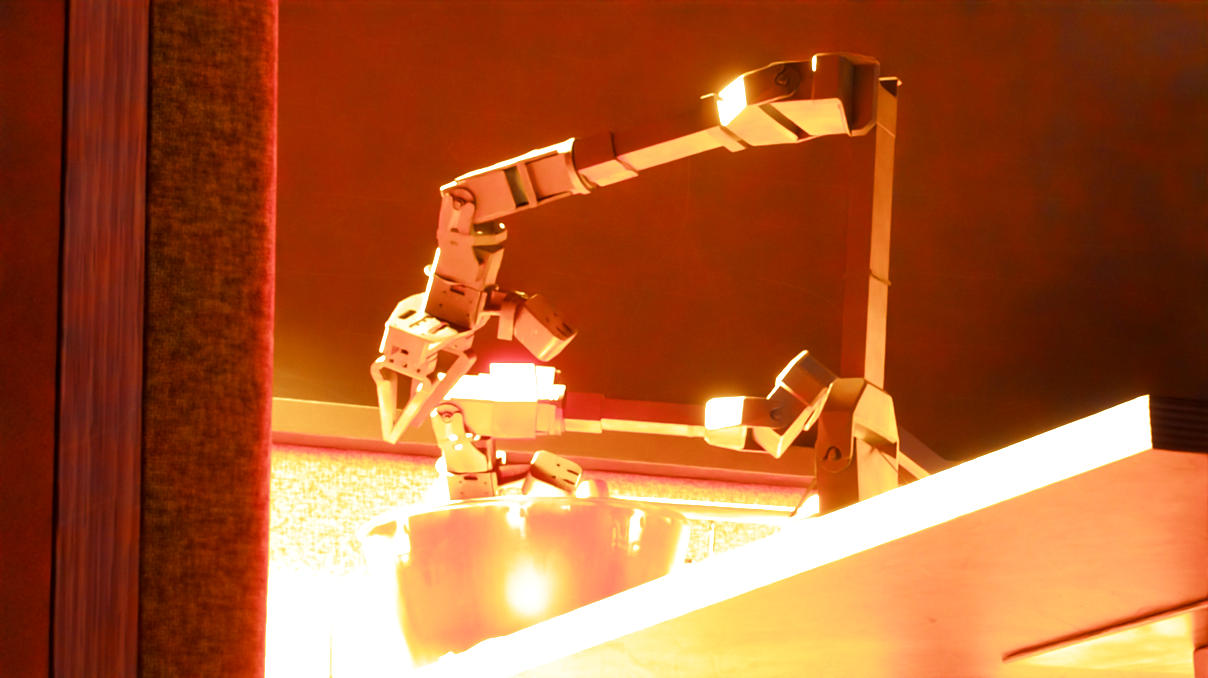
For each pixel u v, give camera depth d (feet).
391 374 8.294
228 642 4.308
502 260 12.174
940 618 6.868
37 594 4.177
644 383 12.385
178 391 4.363
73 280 4.321
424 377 8.228
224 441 4.382
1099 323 13.760
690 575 6.648
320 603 10.989
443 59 12.264
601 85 12.641
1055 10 14.096
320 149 11.862
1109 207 13.968
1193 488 5.647
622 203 12.549
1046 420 13.455
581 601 8.237
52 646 4.176
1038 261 13.661
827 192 13.127
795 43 13.238
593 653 7.087
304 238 11.727
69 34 4.415
